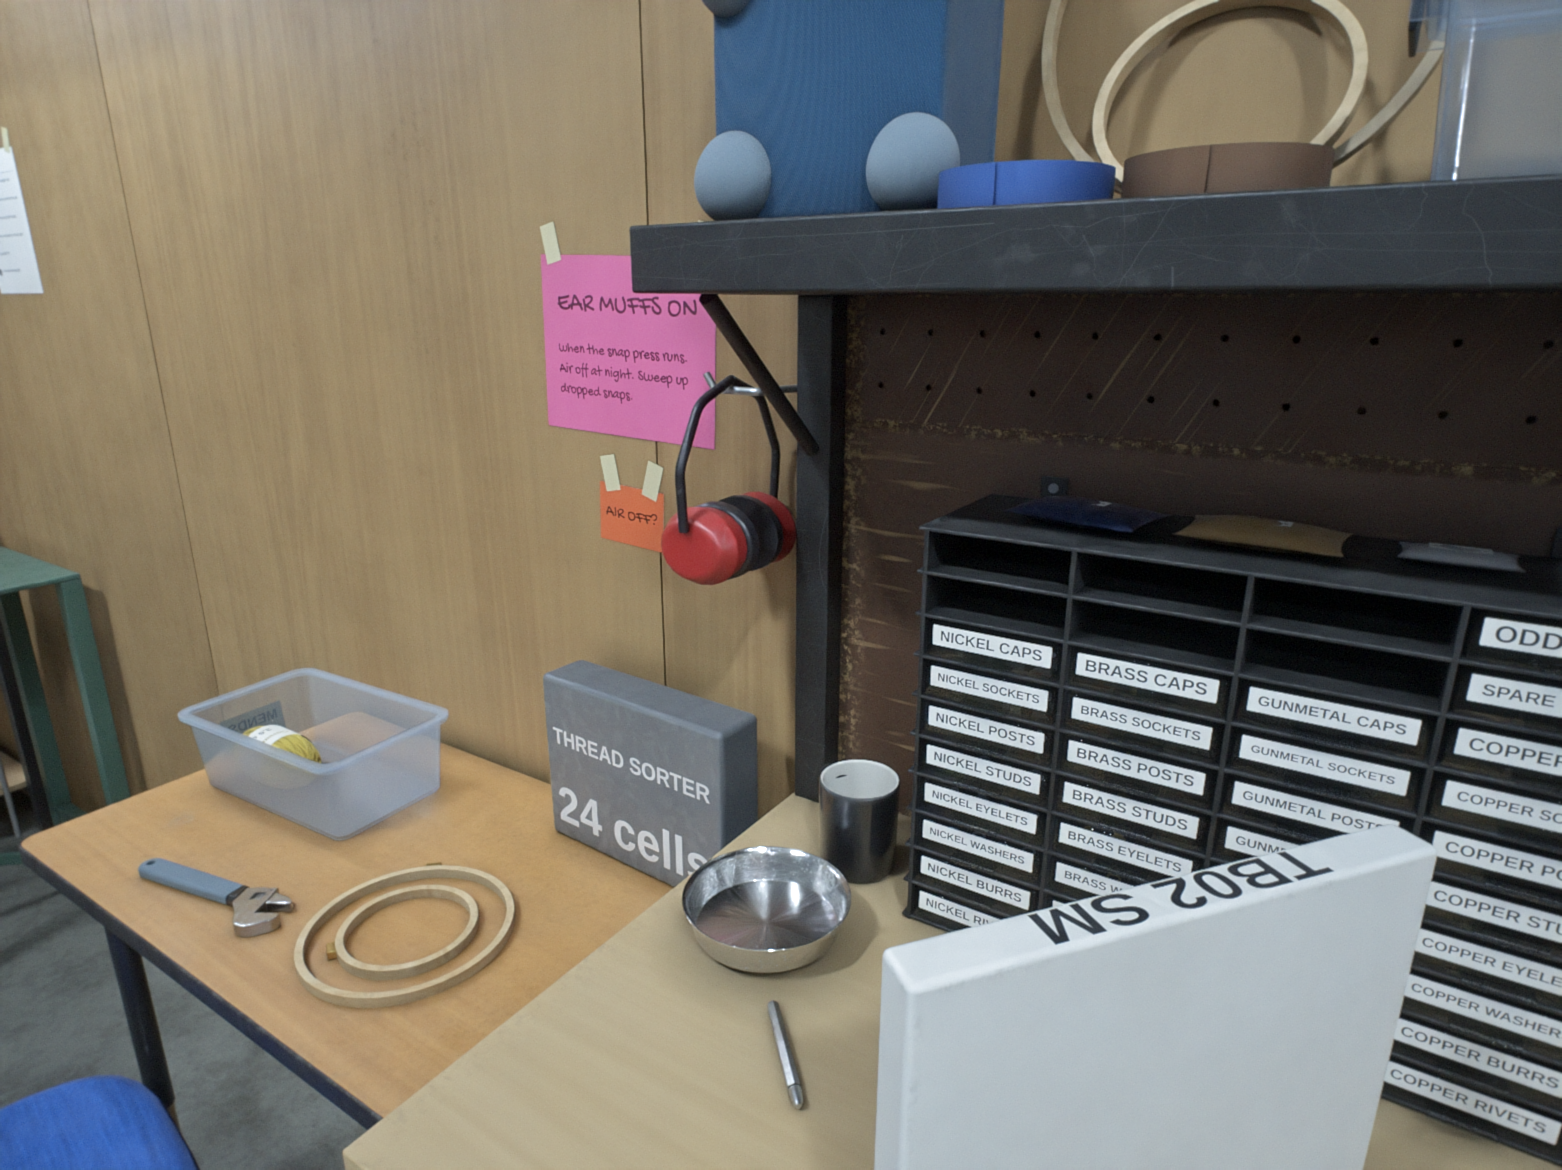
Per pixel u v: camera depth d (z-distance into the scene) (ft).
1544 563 2.114
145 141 5.167
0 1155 3.642
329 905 3.536
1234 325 2.409
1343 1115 1.658
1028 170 1.826
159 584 6.443
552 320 3.806
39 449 7.015
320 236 4.515
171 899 3.635
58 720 8.244
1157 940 1.359
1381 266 1.522
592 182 3.525
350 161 4.259
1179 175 1.679
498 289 3.937
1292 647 2.271
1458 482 2.230
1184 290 1.698
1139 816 2.323
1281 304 2.341
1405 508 2.302
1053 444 2.741
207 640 6.247
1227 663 2.170
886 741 3.328
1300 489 2.417
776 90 2.283
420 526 4.641
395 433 4.568
